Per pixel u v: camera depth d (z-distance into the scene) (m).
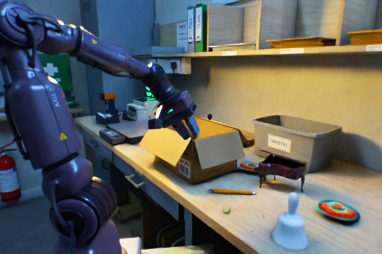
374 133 0.945
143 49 1.693
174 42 1.842
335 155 1.070
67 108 0.407
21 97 0.360
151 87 0.635
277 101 1.260
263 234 0.583
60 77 2.299
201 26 1.229
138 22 1.985
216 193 0.764
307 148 0.886
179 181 0.840
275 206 0.696
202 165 0.774
